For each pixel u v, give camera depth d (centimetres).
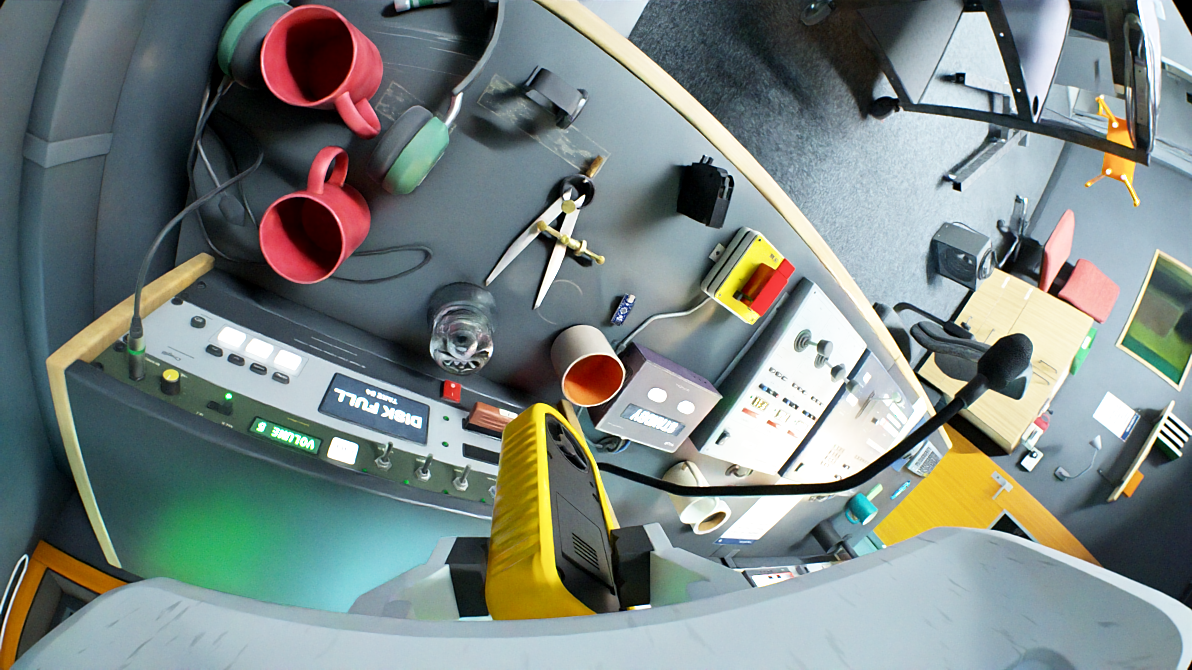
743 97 108.3
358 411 32.0
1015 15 44.8
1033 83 56.7
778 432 68.5
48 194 12.5
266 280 35.8
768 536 110.1
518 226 41.9
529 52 32.5
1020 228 180.8
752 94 108.4
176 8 18.3
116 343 18.1
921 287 187.3
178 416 18.3
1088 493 123.4
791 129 118.1
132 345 16.9
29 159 9.9
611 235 45.5
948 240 160.1
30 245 12.7
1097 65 73.3
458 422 39.9
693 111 39.9
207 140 26.4
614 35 33.5
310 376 31.4
